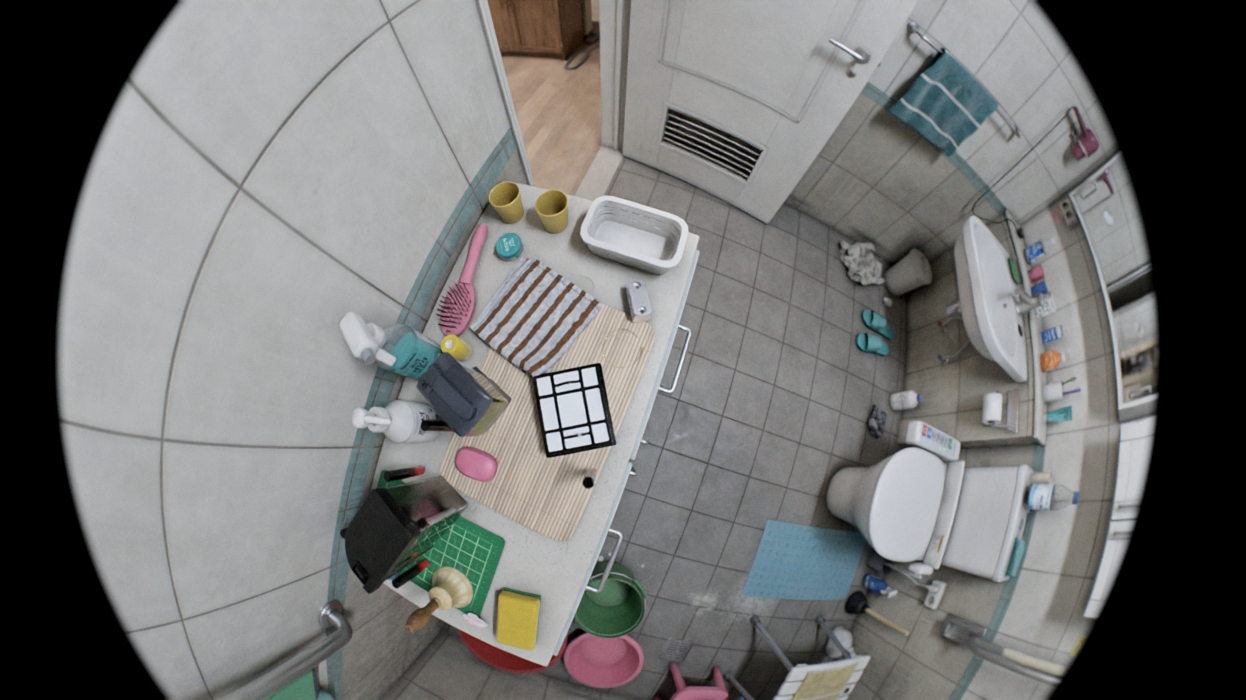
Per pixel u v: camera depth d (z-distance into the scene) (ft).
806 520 3.899
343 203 0.929
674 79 3.233
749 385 4.304
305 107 0.553
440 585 1.360
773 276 4.645
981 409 2.446
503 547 1.550
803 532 3.856
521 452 1.652
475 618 1.423
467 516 1.589
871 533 2.491
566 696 3.056
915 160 2.707
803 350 4.409
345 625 1.156
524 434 1.671
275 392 0.842
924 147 2.434
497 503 1.594
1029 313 1.704
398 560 1.007
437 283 1.801
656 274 1.858
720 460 4.101
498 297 1.781
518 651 1.415
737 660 3.435
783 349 4.410
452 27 0.912
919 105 1.866
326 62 0.517
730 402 4.257
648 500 3.999
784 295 4.583
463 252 1.905
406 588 1.475
